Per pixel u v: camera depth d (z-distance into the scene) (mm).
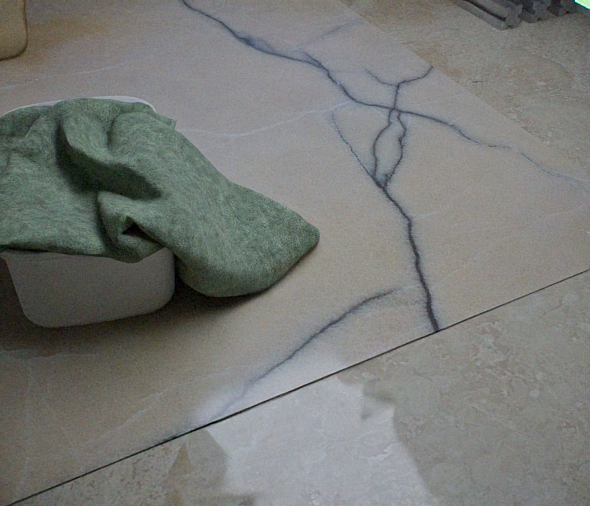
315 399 795
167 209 786
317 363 827
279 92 1248
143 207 784
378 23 1449
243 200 922
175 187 820
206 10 1469
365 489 719
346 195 1048
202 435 759
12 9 1270
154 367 818
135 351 834
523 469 738
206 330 859
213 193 888
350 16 1462
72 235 775
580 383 817
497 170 1098
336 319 876
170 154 875
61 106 901
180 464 735
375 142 1145
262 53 1345
